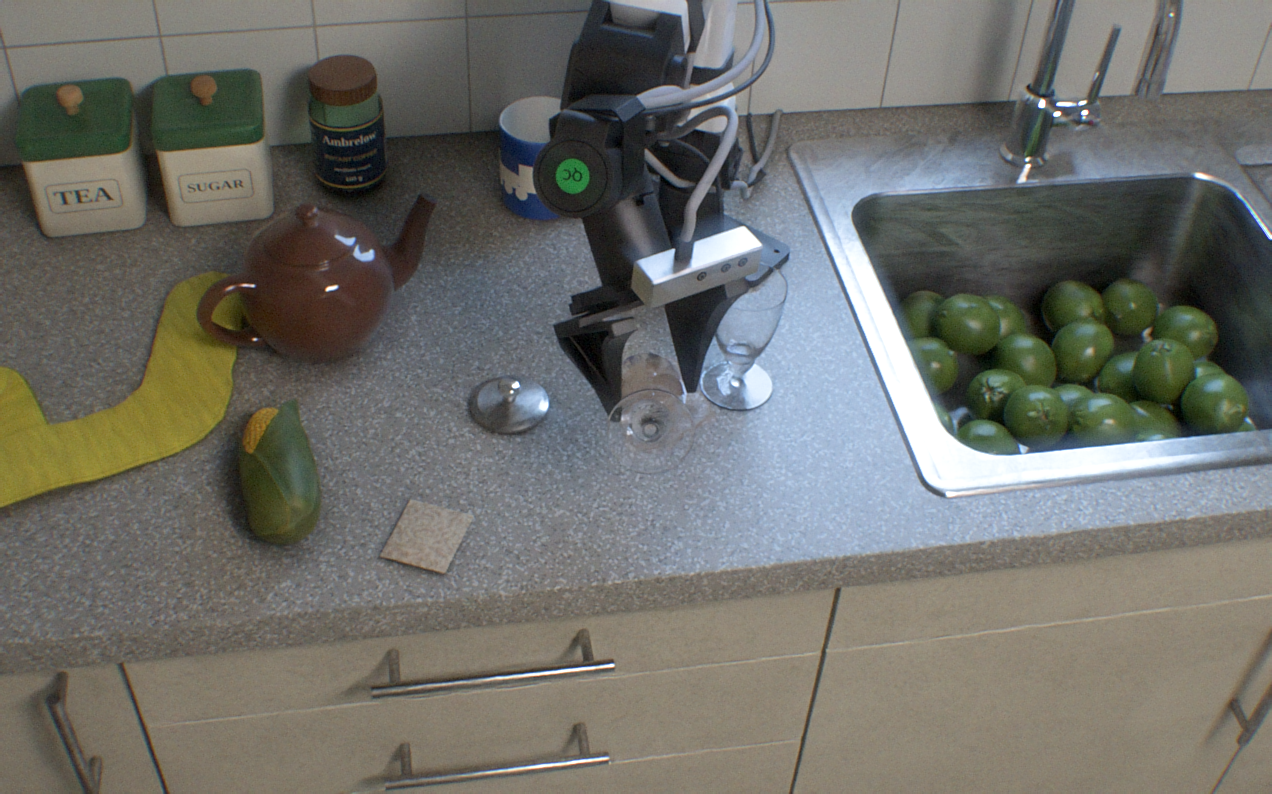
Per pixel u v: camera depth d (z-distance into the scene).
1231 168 1.591
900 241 1.575
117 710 1.241
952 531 1.211
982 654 1.396
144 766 1.305
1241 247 1.562
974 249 1.599
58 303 1.366
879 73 1.612
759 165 1.539
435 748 1.356
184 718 1.264
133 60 1.454
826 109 1.635
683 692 1.357
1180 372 1.461
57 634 1.103
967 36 1.596
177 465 1.229
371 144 1.451
